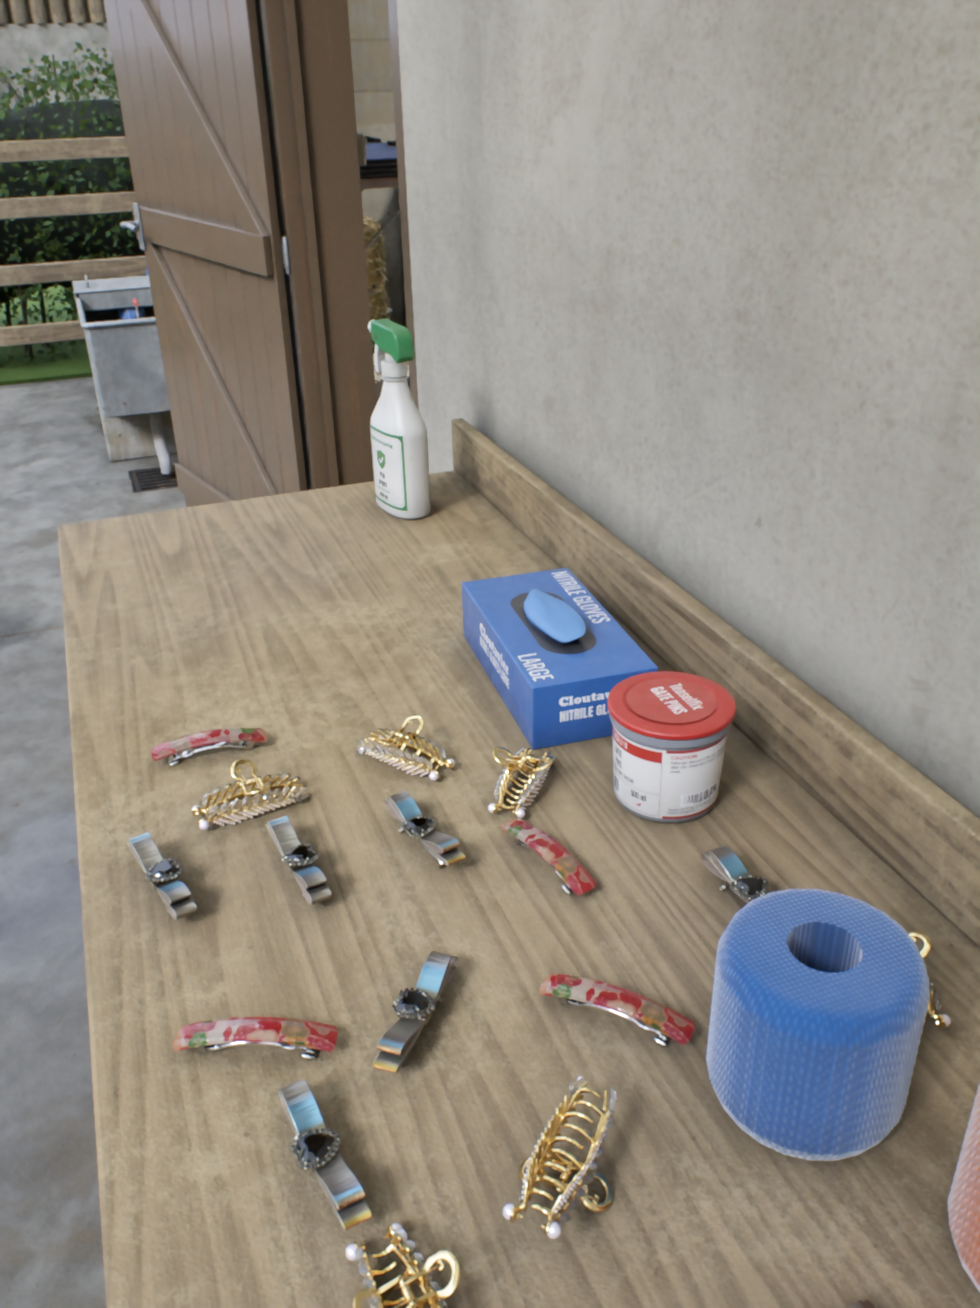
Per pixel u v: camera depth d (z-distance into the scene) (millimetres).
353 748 1000
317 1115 624
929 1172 605
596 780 946
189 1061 685
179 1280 560
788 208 865
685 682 907
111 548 1442
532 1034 698
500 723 1032
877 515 832
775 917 625
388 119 5601
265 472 3263
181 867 822
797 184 849
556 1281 555
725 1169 610
